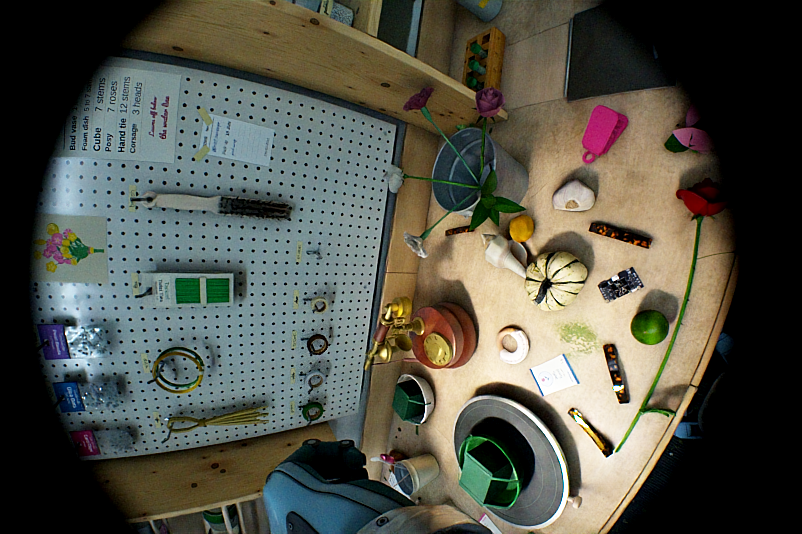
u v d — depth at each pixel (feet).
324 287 2.191
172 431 1.703
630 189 1.166
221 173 1.595
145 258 1.478
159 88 1.268
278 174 1.783
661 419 1.007
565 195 1.334
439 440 2.402
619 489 1.116
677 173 0.972
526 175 1.671
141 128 1.282
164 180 1.431
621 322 1.215
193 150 1.473
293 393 2.291
